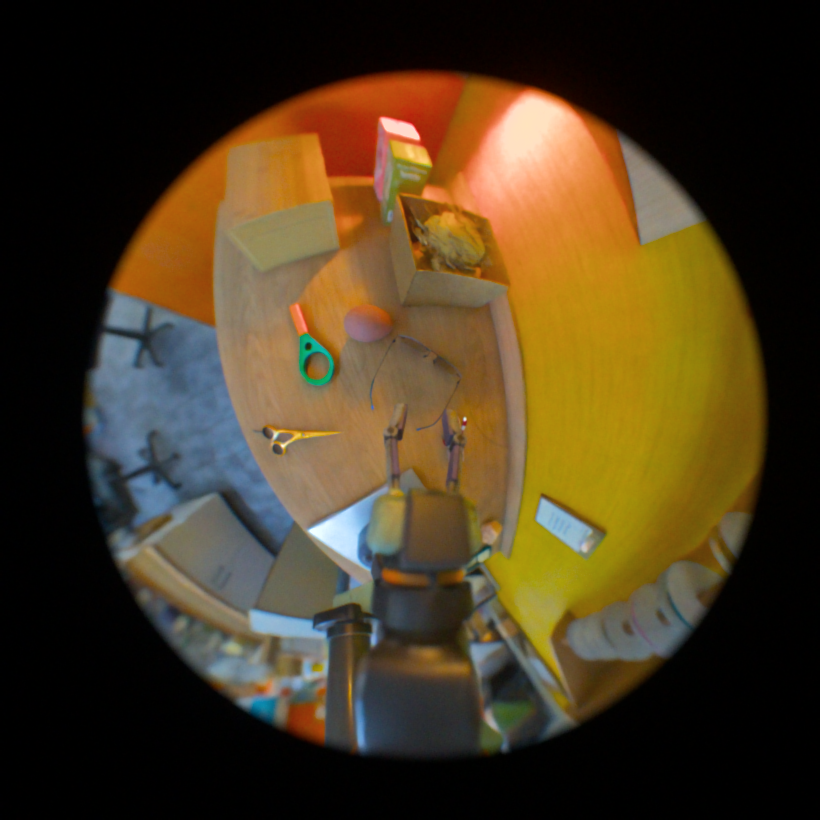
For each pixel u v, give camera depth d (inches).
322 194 2.97
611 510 5.91
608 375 5.56
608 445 6.25
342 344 8.56
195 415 20.97
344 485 10.17
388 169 3.34
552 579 11.01
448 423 5.07
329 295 7.51
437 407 11.73
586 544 7.22
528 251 6.61
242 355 6.02
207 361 20.90
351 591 4.73
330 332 8.12
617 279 3.20
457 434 4.65
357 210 6.14
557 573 10.38
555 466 10.79
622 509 5.15
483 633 21.78
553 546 11.27
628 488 4.92
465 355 11.79
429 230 5.24
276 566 17.27
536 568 13.95
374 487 11.06
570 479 9.39
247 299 5.28
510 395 13.43
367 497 10.45
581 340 6.48
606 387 5.85
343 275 7.46
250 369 6.45
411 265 5.90
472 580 30.71
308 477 9.08
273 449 7.71
